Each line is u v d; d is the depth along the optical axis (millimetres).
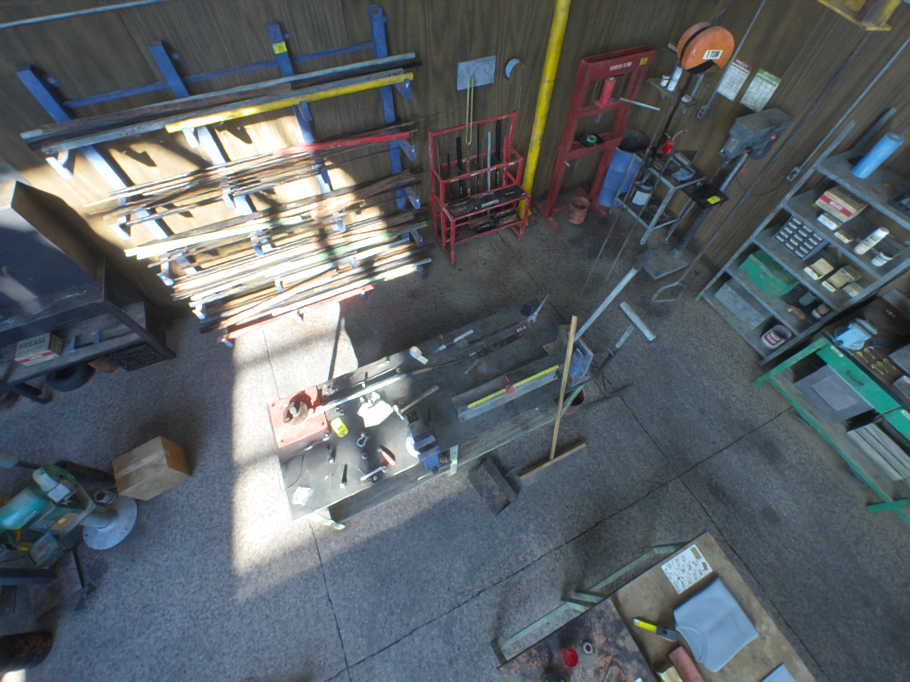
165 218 2959
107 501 2524
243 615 2512
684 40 1559
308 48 2515
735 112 3399
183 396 3331
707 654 1793
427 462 2060
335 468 2184
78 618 2478
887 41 2406
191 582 2604
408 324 3770
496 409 2389
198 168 2788
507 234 4460
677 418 3293
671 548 2388
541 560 2713
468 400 2335
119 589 2571
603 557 2727
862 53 2532
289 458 2209
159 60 2178
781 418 3304
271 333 3690
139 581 2599
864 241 2582
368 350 3606
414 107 3146
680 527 2837
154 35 2141
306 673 2360
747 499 2946
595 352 3597
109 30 2045
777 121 2915
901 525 2852
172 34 2172
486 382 2486
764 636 1856
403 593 2596
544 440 3175
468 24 2827
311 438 2274
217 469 3009
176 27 2156
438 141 3483
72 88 2157
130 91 2276
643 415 3303
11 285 2567
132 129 2147
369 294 3960
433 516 2856
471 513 2871
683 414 3313
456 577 2650
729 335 3758
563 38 3234
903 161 2544
